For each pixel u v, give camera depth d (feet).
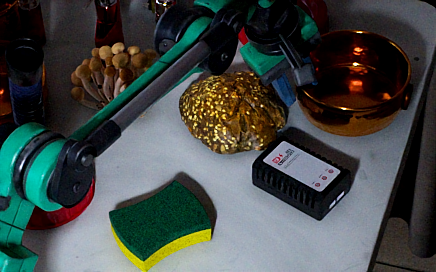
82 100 4.437
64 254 4.105
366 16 4.788
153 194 4.256
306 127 4.427
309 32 4.146
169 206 4.098
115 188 4.280
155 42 3.743
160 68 3.609
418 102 4.486
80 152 3.267
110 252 4.102
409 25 4.746
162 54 3.741
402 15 4.783
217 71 3.723
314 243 4.090
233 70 4.628
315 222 4.147
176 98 4.547
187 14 3.701
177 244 4.068
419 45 4.672
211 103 4.343
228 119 4.307
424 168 6.307
